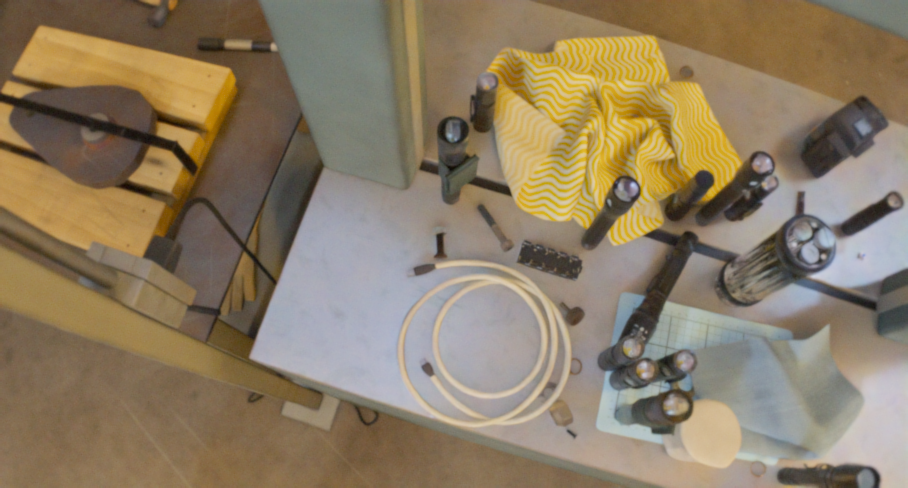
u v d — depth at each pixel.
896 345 0.787
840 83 1.852
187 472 1.501
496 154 0.854
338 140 0.741
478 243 0.819
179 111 1.007
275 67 1.117
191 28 1.142
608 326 0.791
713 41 1.879
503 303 0.797
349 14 0.495
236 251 1.019
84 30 1.143
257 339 0.779
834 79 1.855
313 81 0.620
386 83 0.584
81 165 0.951
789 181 0.852
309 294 0.797
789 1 1.939
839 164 0.862
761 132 0.873
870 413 0.761
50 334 1.590
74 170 0.949
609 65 0.891
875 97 1.842
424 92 0.731
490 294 0.800
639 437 0.750
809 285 0.818
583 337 0.786
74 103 0.983
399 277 0.804
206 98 1.014
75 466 1.494
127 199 0.962
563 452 0.747
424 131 0.811
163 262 0.626
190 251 1.018
